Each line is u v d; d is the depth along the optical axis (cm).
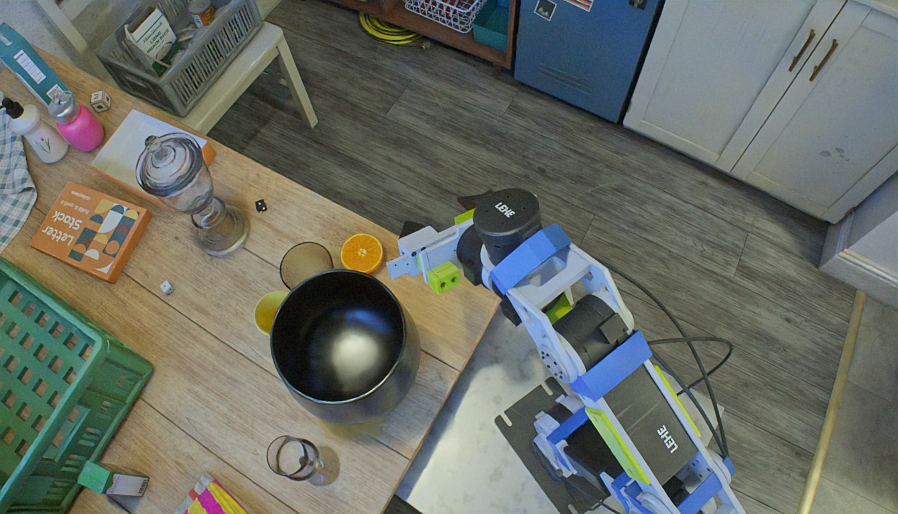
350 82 212.2
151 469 86.1
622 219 184.6
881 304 168.4
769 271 175.0
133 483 80.8
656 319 170.1
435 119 203.5
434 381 91.5
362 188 192.5
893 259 153.9
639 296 173.4
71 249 100.9
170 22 163.4
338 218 104.4
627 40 159.9
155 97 149.1
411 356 75.9
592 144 197.2
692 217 184.1
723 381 161.0
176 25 165.6
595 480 66.9
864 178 150.6
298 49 220.5
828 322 166.9
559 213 186.3
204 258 101.9
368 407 73.1
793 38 130.2
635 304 172.3
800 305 169.7
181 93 153.8
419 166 195.4
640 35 155.8
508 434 94.2
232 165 110.2
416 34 219.0
